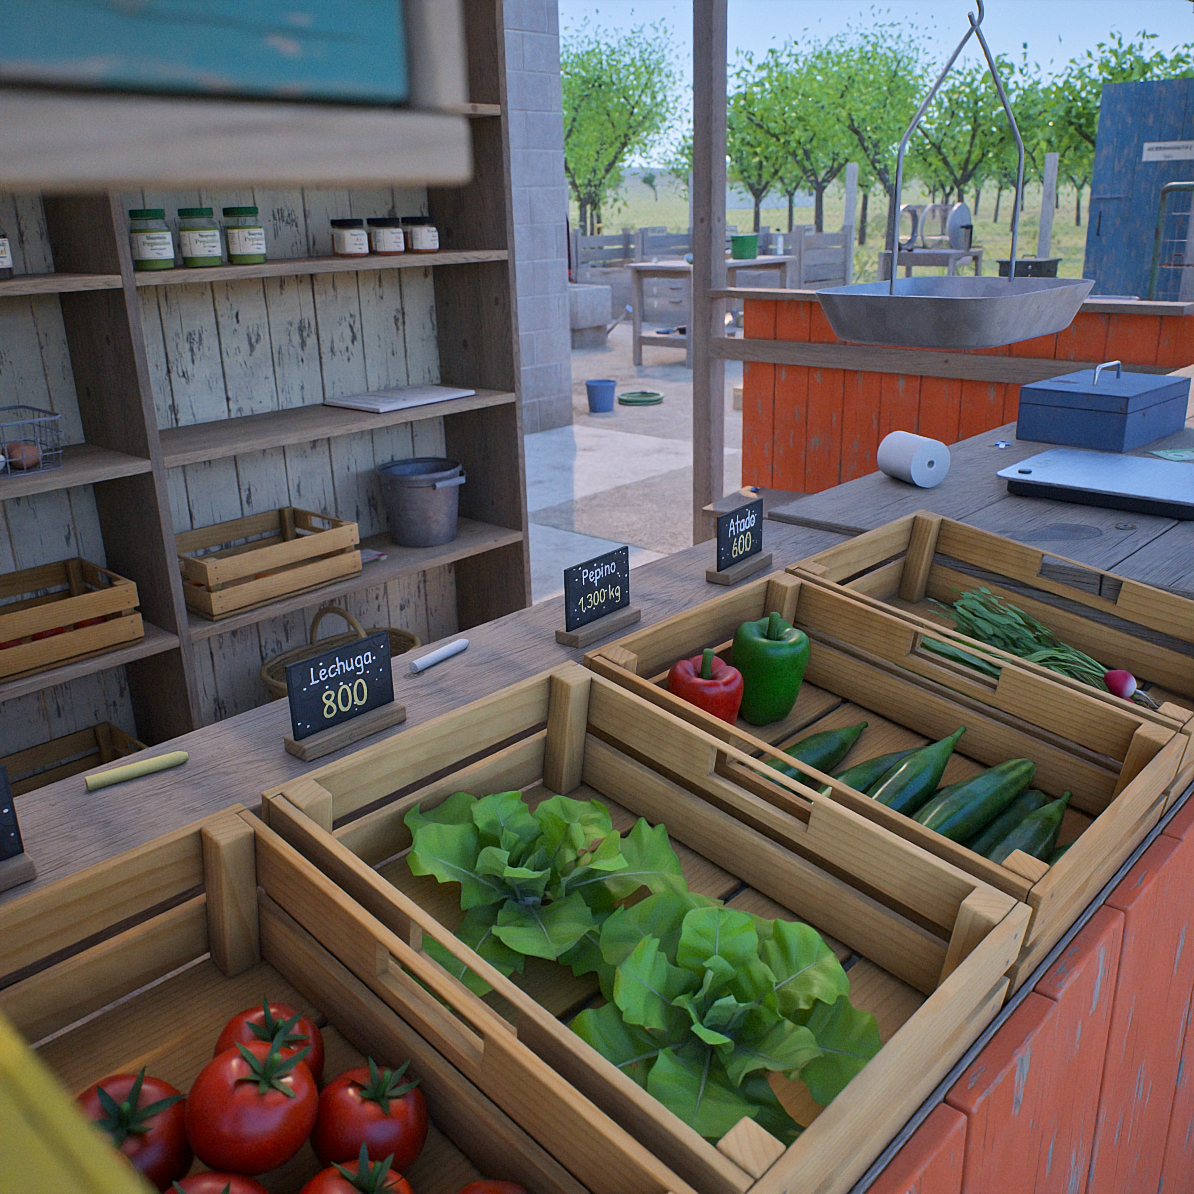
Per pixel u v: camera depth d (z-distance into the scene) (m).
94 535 2.373
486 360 2.825
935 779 0.929
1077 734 0.955
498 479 2.910
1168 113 8.006
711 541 1.417
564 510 5.029
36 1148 0.122
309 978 0.692
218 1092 0.551
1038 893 0.704
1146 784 0.833
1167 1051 1.037
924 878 0.730
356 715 0.921
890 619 1.053
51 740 2.383
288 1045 0.620
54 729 2.391
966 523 1.420
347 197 2.655
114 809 0.816
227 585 2.506
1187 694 1.178
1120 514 1.439
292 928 0.700
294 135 0.181
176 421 2.459
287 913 0.747
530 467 5.879
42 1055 0.655
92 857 0.755
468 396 2.733
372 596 2.947
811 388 3.538
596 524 4.793
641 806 0.900
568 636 1.089
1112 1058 0.870
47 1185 0.117
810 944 0.687
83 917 0.649
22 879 0.726
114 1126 0.559
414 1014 0.612
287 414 2.570
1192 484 1.455
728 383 8.401
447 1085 0.607
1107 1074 0.871
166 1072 0.652
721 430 3.880
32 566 2.290
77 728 2.428
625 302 13.062
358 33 0.190
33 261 2.178
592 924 0.731
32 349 2.207
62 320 2.239
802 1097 0.675
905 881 0.741
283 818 0.714
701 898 0.750
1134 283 8.424
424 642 3.115
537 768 0.931
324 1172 0.546
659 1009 0.641
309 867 0.666
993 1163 0.691
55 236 2.164
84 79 0.160
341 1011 0.673
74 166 0.157
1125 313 2.810
